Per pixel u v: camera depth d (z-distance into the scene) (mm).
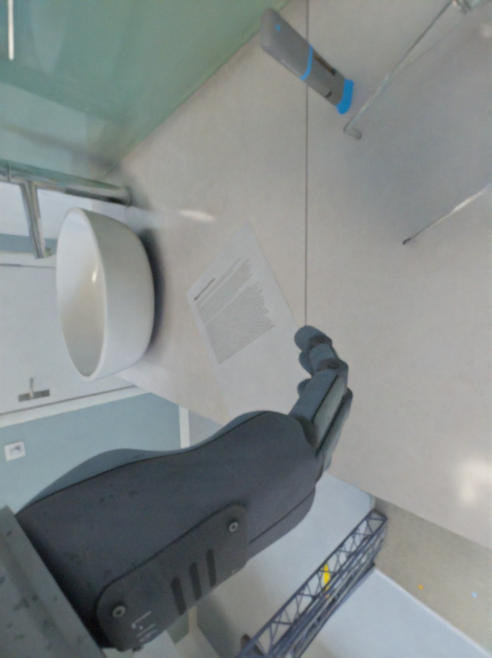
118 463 81
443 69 263
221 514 79
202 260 552
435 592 978
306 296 392
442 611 968
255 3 375
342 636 1486
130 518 71
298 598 1683
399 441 321
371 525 1106
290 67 267
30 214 621
